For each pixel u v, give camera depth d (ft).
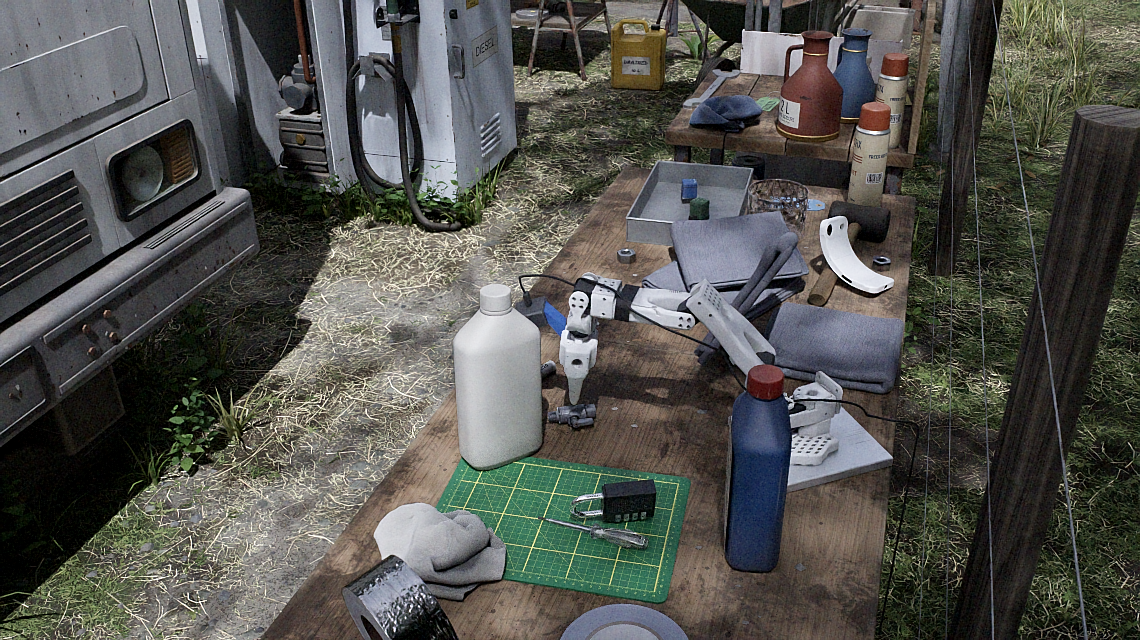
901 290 5.584
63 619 7.280
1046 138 15.351
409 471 4.282
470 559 3.729
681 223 5.867
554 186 14.287
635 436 4.464
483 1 13.237
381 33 12.591
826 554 3.787
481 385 4.053
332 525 8.144
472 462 4.221
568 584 3.669
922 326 10.158
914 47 20.396
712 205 6.634
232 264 8.985
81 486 8.630
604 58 20.055
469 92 13.234
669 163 6.922
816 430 4.247
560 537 3.890
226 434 9.165
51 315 7.119
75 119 7.252
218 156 13.781
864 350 4.924
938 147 15.148
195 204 8.813
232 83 13.456
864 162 6.360
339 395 9.788
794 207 5.962
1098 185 3.374
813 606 3.559
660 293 4.172
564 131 16.308
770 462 3.437
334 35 13.061
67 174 7.224
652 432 4.487
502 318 4.018
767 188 6.892
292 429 9.312
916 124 7.301
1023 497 4.001
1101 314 3.611
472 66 13.205
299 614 3.578
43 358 7.050
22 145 6.847
